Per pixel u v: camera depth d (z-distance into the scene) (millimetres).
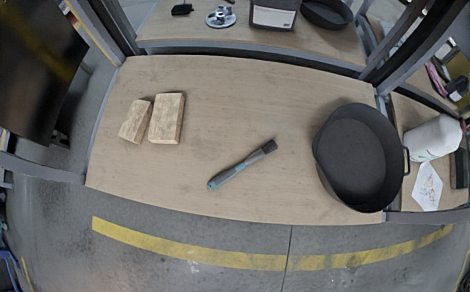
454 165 474
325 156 538
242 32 682
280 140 556
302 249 633
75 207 669
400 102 601
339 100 595
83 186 699
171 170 534
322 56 673
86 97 831
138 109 541
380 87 602
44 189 685
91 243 626
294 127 568
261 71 625
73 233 632
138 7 1045
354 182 513
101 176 527
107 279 580
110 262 607
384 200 442
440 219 239
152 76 627
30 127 461
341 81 618
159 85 615
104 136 565
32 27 298
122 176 528
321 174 480
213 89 606
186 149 551
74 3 302
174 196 513
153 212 677
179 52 888
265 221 493
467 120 528
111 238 639
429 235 586
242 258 629
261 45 683
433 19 213
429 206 471
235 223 668
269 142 527
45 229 618
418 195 490
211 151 549
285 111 582
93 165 537
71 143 758
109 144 557
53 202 668
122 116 584
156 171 533
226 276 609
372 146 545
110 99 605
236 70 626
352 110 530
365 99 599
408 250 584
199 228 662
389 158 512
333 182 515
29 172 274
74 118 798
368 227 643
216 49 888
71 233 631
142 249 633
